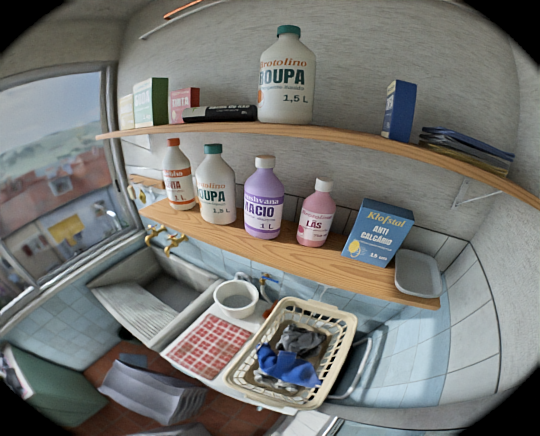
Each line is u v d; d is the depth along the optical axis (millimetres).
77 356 680
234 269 944
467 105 218
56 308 635
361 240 424
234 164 610
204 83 479
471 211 338
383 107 333
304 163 507
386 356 461
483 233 314
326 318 855
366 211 383
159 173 807
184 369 522
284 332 638
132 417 425
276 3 221
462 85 193
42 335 475
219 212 554
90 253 930
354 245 440
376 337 665
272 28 293
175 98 427
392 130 240
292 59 250
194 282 1199
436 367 204
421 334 371
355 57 281
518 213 187
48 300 593
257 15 269
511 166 211
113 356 948
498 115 176
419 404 131
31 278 546
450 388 108
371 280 395
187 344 635
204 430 460
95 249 967
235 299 874
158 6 269
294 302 691
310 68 264
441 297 392
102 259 946
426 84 246
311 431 281
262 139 520
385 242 394
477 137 246
